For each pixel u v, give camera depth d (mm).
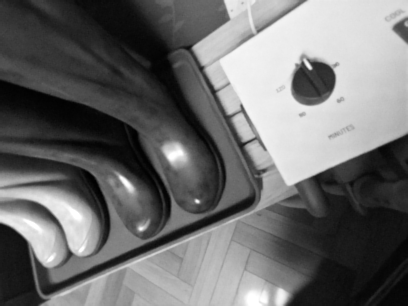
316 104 246
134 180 425
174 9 410
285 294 666
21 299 547
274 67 273
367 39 240
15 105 268
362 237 613
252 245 715
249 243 719
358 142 232
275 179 392
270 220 704
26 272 589
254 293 697
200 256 773
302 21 267
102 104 277
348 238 624
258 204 398
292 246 673
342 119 240
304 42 263
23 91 282
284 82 266
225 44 455
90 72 239
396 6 234
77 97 247
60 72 212
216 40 464
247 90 282
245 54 288
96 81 250
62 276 543
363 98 235
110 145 421
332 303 622
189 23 453
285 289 667
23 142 285
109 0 349
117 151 428
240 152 389
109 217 510
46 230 506
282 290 670
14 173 386
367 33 241
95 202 502
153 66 478
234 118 431
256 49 283
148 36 440
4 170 372
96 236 477
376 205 253
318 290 637
